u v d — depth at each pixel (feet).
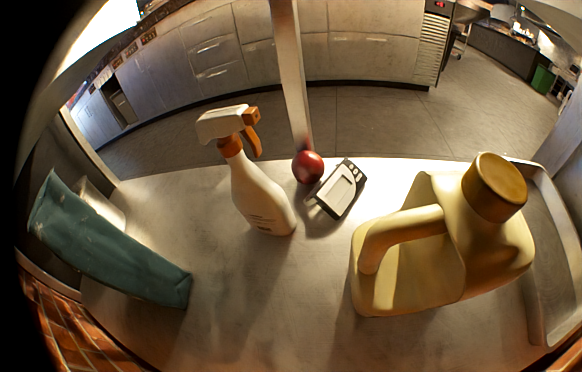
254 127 3.336
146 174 2.862
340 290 1.086
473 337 0.865
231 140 0.693
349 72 3.753
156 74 2.874
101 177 1.437
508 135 3.376
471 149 2.969
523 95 5.698
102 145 4.232
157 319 0.886
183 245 1.225
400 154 2.832
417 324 0.956
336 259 1.191
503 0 7.893
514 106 4.543
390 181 1.522
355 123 3.280
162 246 1.210
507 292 0.987
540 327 0.675
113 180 1.557
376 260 0.557
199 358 0.798
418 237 0.439
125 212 1.403
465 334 0.885
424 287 0.573
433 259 0.513
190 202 1.448
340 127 3.214
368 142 2.982
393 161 1.645
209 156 2.955
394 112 3.521
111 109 3.071
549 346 0.541
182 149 3.170
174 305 0.855
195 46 2.671
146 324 0.843
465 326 0.913
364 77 3.911
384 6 2.401
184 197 1.482
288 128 3.246
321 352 0.891
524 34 9.097
